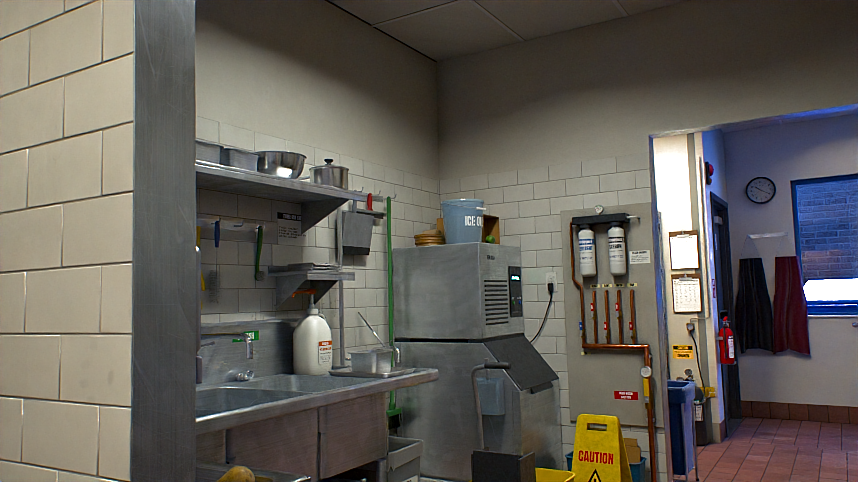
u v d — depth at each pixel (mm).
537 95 4112
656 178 5813
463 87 4388
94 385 1001
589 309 3855
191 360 1034
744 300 6553
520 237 4120
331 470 2400
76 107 1064
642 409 3673
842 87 3282
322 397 2289
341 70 3621
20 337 1112
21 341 1110
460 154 4373
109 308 992
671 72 3704
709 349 5520
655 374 3647
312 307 3082
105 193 1012
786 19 3424
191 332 1037
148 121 997
